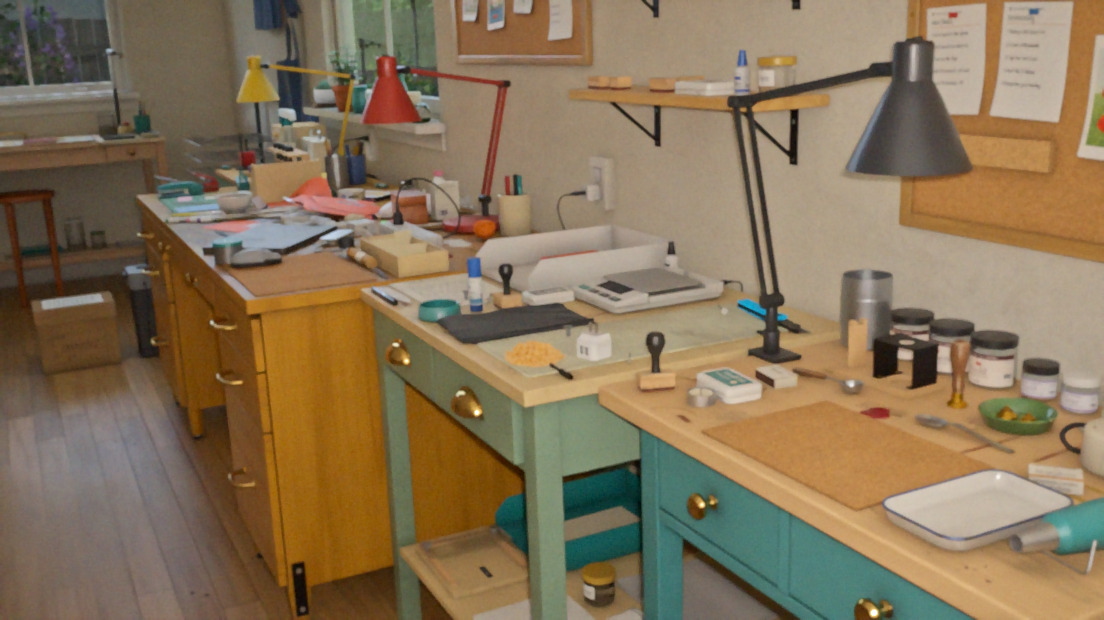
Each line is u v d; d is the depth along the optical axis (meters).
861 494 1.137
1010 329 1.520
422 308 1.911
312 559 2.320
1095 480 1.159
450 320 1.855
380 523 2.375
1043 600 0.925
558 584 1.625
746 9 1.946
